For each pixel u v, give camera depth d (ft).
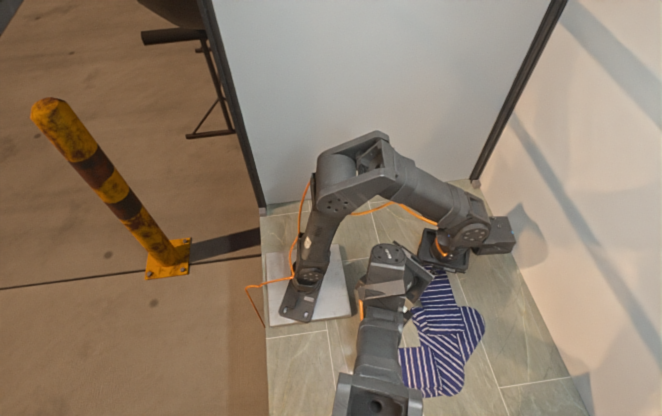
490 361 2.531
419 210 1.902
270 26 2.038
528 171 2.626
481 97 2.647
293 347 2.644
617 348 2.038
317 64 2.265
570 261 2.319
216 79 6.977
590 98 2.004
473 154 3.157
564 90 2.185
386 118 2.696
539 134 2.458
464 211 1.916
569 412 2.339
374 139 1.790
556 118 2.281
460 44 2.277
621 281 1.955
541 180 2.498
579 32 2.021
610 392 2.128
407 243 3.078
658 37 1.601
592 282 2.159
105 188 4.539
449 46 2.278
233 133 8.105
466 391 2.433
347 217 3.252
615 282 1.995
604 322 2.107
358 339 1.747
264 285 2.924
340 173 1.751
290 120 2.599
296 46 2.152
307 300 2.747
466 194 1.997
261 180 3.085
